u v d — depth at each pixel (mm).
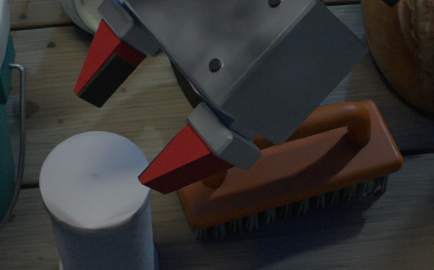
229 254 709
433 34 734
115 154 591
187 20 458
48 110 771
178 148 463
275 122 466
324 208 730
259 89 443
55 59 797
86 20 761
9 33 604
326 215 727
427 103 755
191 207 681
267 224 722
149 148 754
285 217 722
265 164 700
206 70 444
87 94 511
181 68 477
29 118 766
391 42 745
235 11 445
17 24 816
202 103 459
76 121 766
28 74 789
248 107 447
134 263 625
